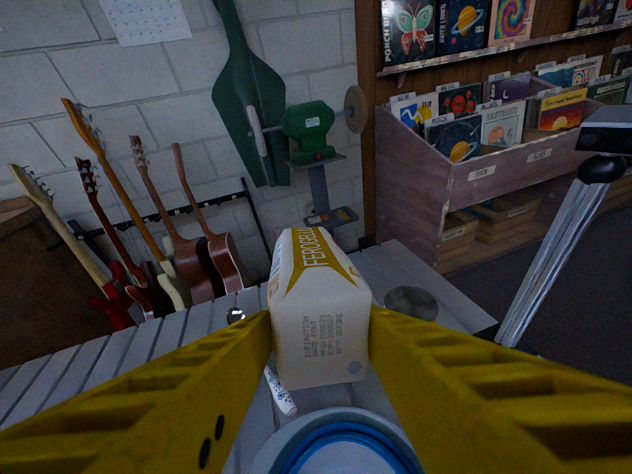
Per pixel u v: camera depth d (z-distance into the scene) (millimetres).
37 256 1002
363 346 83
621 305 1120
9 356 805
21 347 846
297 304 73
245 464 291
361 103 954
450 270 1375
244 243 1504
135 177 1133
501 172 1057
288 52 1076
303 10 1019
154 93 1001
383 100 1325
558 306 1167
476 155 1153
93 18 848
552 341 1034
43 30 826
